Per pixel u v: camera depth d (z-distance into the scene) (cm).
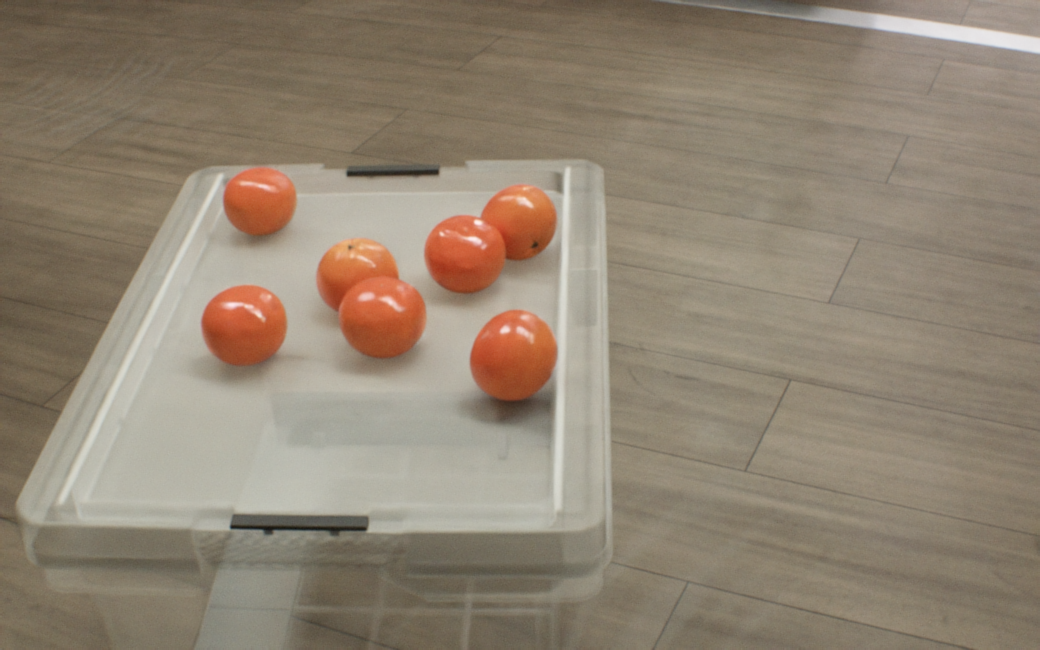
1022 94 227.0
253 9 273.9
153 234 192.8
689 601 127.6
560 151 211.1
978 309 169.1
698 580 130.0
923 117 219.1
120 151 217.6
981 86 230.0
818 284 175.4
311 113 227.0
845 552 132.4
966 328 165.5
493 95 230.6
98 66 251.0
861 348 162.6
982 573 128.7
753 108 223.2
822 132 214.7
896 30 253.0
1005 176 200.5
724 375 158.8
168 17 272.6
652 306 172.1
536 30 256.7
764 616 125.4
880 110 221.7
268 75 242.5
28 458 149.0
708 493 140.9
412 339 108.5
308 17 268.0
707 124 218.2
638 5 267.3
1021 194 195.5
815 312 169.7
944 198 194.8
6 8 285.1
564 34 254.4
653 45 248.4
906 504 138.0
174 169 210.8
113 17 274.8
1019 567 129.1
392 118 223.9
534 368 101.3
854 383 156.5
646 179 202.1
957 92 227.9
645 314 170.6
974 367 158.4
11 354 167.3
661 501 140.1
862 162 205.3
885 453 145.3
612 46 248.5
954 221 188.9
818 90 229.2
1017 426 148.3
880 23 256.3
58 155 217.5
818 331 166.1
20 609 128.4
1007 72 235.5
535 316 103.2
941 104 223.6
